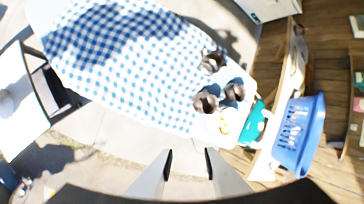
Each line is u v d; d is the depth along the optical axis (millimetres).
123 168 1299
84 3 322
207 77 553
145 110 460
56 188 960
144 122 483
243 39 1804
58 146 988
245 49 1836
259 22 1791
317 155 753
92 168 1155
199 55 527
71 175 1051
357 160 414
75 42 336
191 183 1692
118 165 1274
